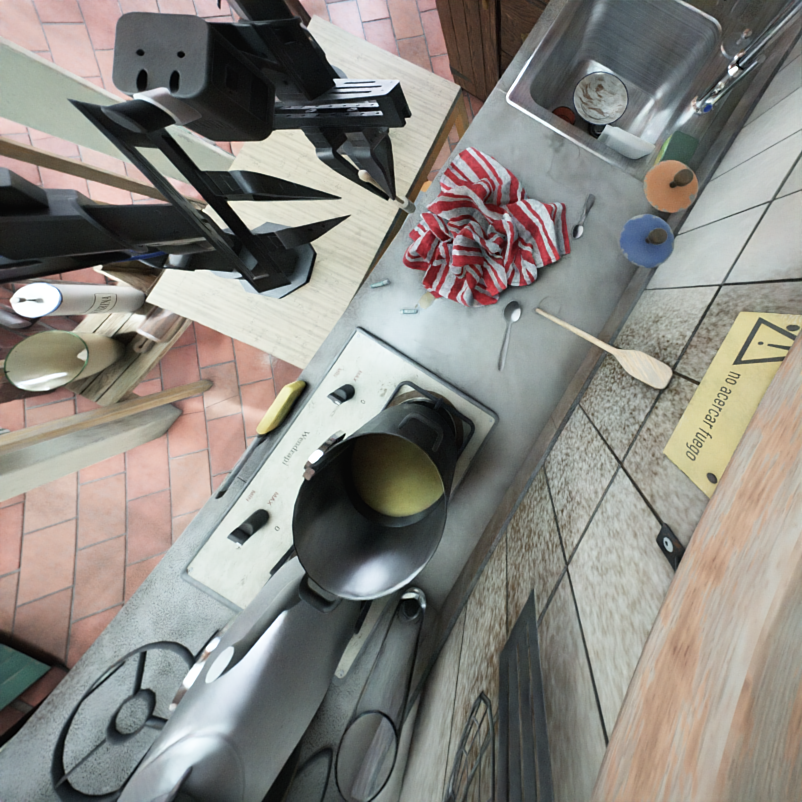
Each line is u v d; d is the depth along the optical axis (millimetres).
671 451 214
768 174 310
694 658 73
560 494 317
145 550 1270
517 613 277
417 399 447
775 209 268
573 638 209
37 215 136
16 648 1247
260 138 125
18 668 1205
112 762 419
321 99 161
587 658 195
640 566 190
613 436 290
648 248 352
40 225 136
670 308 328
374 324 465
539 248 474
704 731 67
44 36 1459
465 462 440
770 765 64
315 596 295
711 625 73
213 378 1328
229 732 266
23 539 1279
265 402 1320
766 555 70
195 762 258
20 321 1148
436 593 432
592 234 481
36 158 837
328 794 415
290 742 291
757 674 65
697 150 495
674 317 311
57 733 421
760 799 63
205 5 1482
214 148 899
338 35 562
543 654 226
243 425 1313
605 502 248
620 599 192
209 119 114
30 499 1287
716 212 360
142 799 254
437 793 265
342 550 318
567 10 513
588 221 483
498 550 376
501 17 934
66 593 1260
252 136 123
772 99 409
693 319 280
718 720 66
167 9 1477
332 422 444
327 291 519
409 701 377
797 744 64
